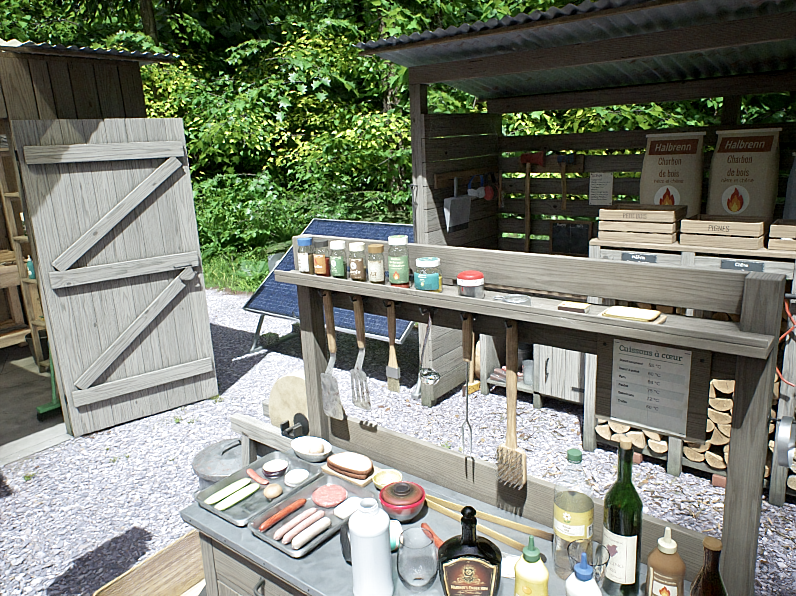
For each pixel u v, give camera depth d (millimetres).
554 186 4256
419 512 1621
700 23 2824
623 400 1332
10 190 5642
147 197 4052
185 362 4399
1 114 3551
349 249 1635
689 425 1258
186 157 4154
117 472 3613
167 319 4269
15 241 5008
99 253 3942
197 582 2638
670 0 2543
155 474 3575
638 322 1169
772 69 3457
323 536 1498
